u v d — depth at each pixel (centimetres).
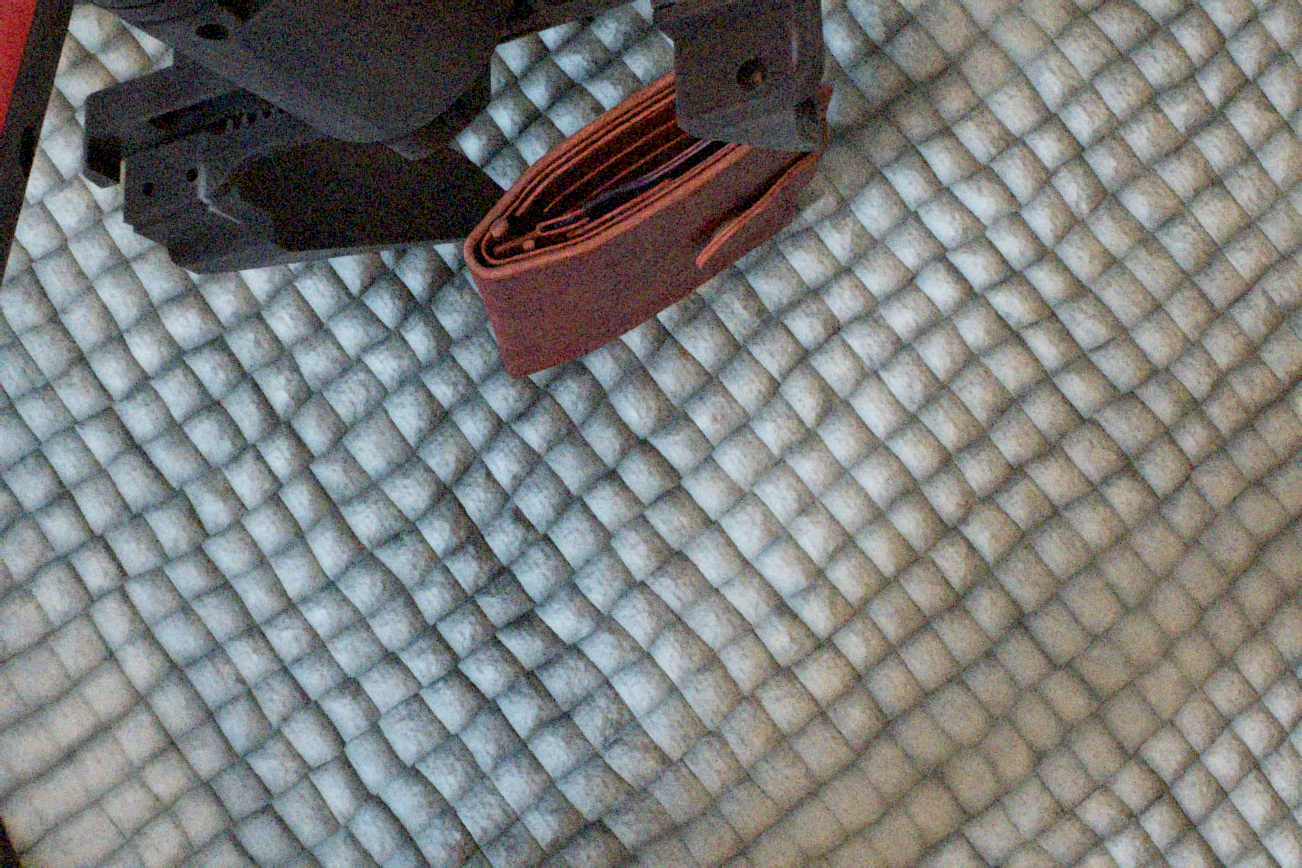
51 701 63.3
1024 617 63.4
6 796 62.9
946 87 65.9
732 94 44.6
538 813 62.7
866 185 65.3
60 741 63.1
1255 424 64.4
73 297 64.7
